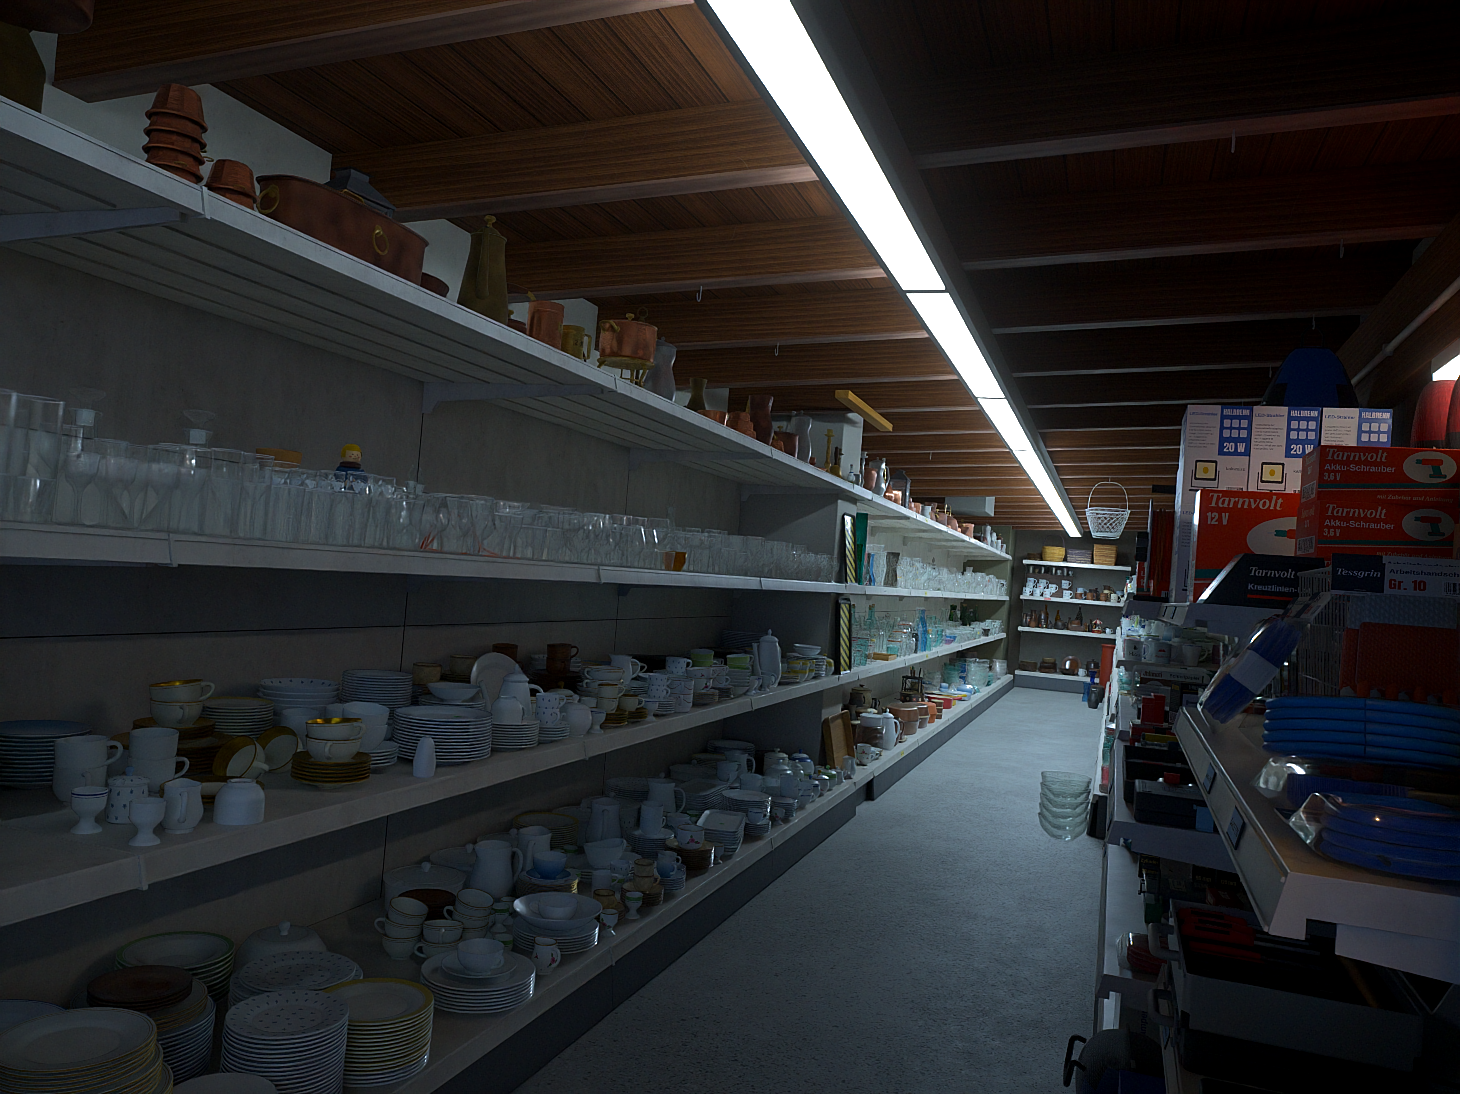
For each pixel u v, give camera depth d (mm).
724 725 5450
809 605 5336
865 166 2029
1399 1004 1403
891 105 2186
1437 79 1868
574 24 2006
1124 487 8183
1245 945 1602
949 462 7133
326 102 2360
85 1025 1456
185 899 2306
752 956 3168
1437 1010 1306
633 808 3867
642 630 4442
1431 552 1846
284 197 1764
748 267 3042
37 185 1491
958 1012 2869
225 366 2313
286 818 1770
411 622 2982
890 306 3638
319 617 2637
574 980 2519
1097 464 6877
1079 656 13551
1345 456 1889
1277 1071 1359
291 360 2493
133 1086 1369
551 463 3650
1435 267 2529
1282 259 3241
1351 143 2424
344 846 2780
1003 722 9502
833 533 5315
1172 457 6682
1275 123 1976
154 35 1888
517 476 3451
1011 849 4763
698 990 2878
